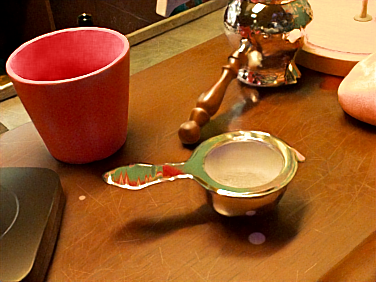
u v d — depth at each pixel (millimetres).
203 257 400
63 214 450
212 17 815
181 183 471
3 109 645
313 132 516
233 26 551
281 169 410
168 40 763
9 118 627
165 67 645
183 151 508
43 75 520
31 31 2432
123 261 403
